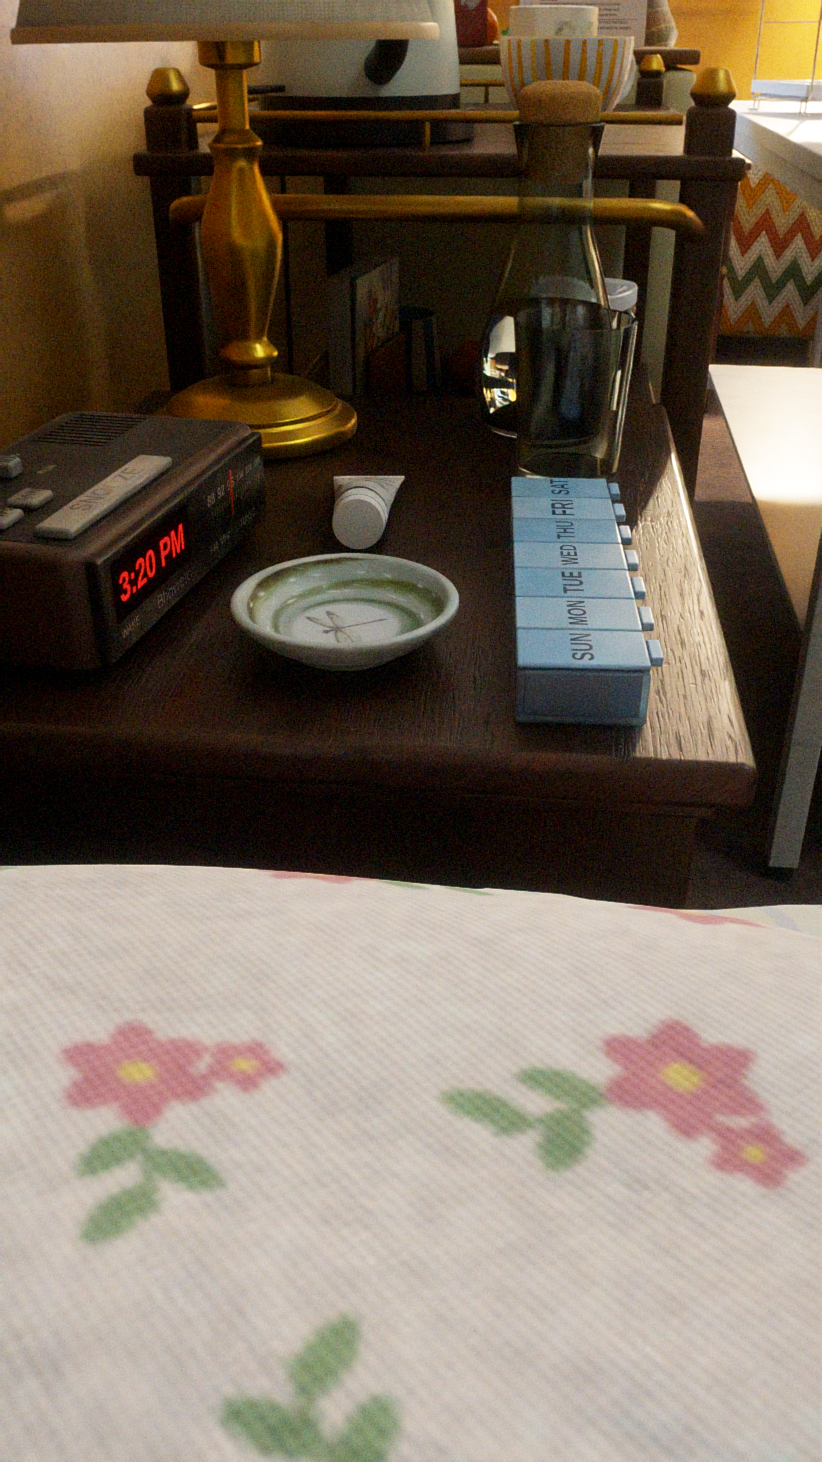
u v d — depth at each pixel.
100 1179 0.143
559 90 0.680
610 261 1.564
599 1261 0.137
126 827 0.491
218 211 0.705
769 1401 0.120
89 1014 0.171
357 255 1.596
